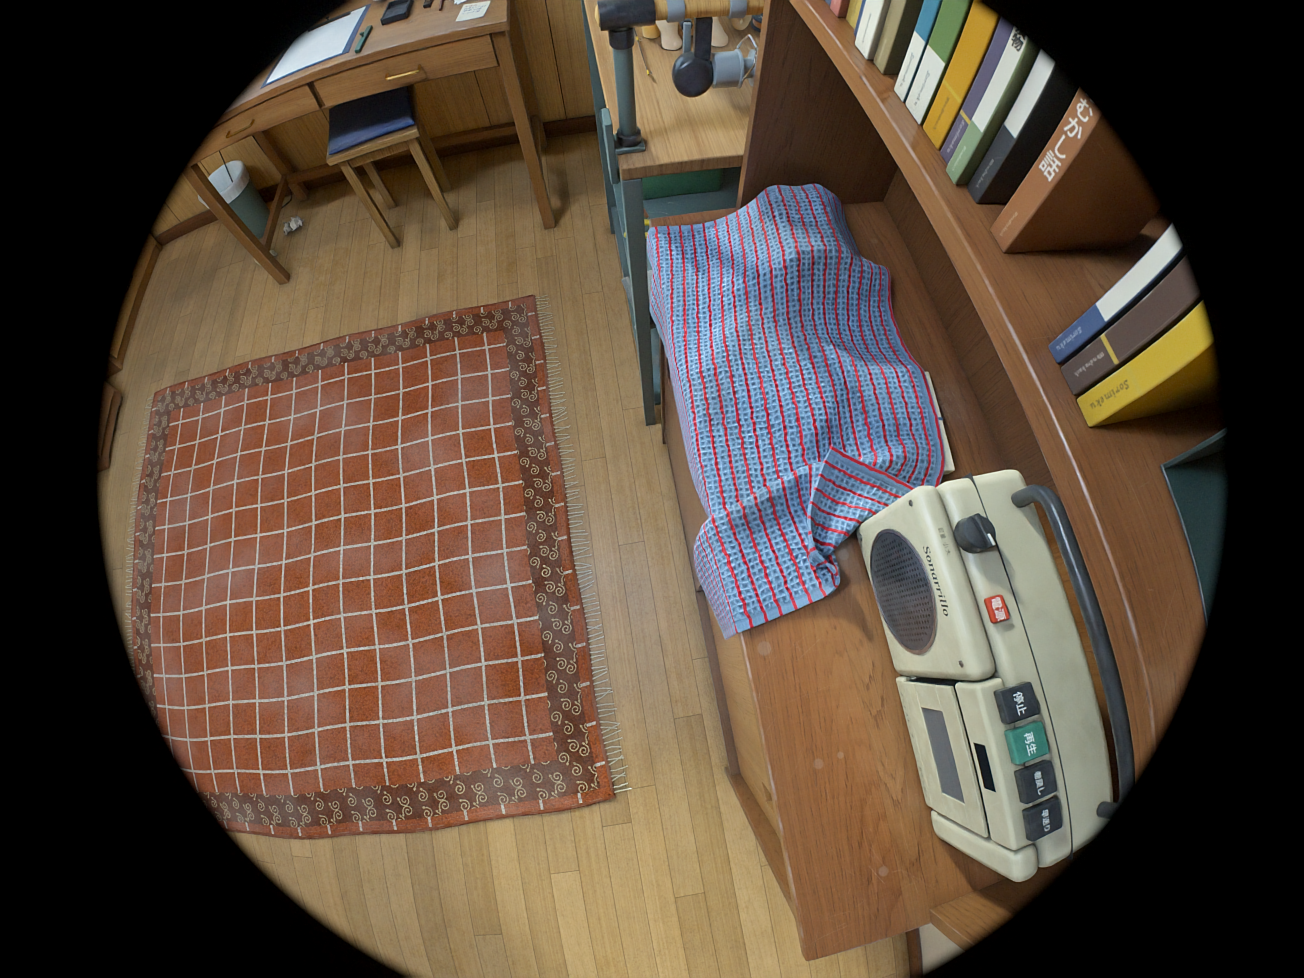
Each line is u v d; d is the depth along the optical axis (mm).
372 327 1684
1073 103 193
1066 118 202
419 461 1497
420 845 1139
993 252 278
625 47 563
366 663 1292
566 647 1307
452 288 1734
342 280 1765
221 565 1385
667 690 1274
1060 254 278
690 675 1286
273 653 1297
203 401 1589
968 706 370
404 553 1399
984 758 352
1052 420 240
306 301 1736
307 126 1702
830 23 370
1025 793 321
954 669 386
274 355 1648
